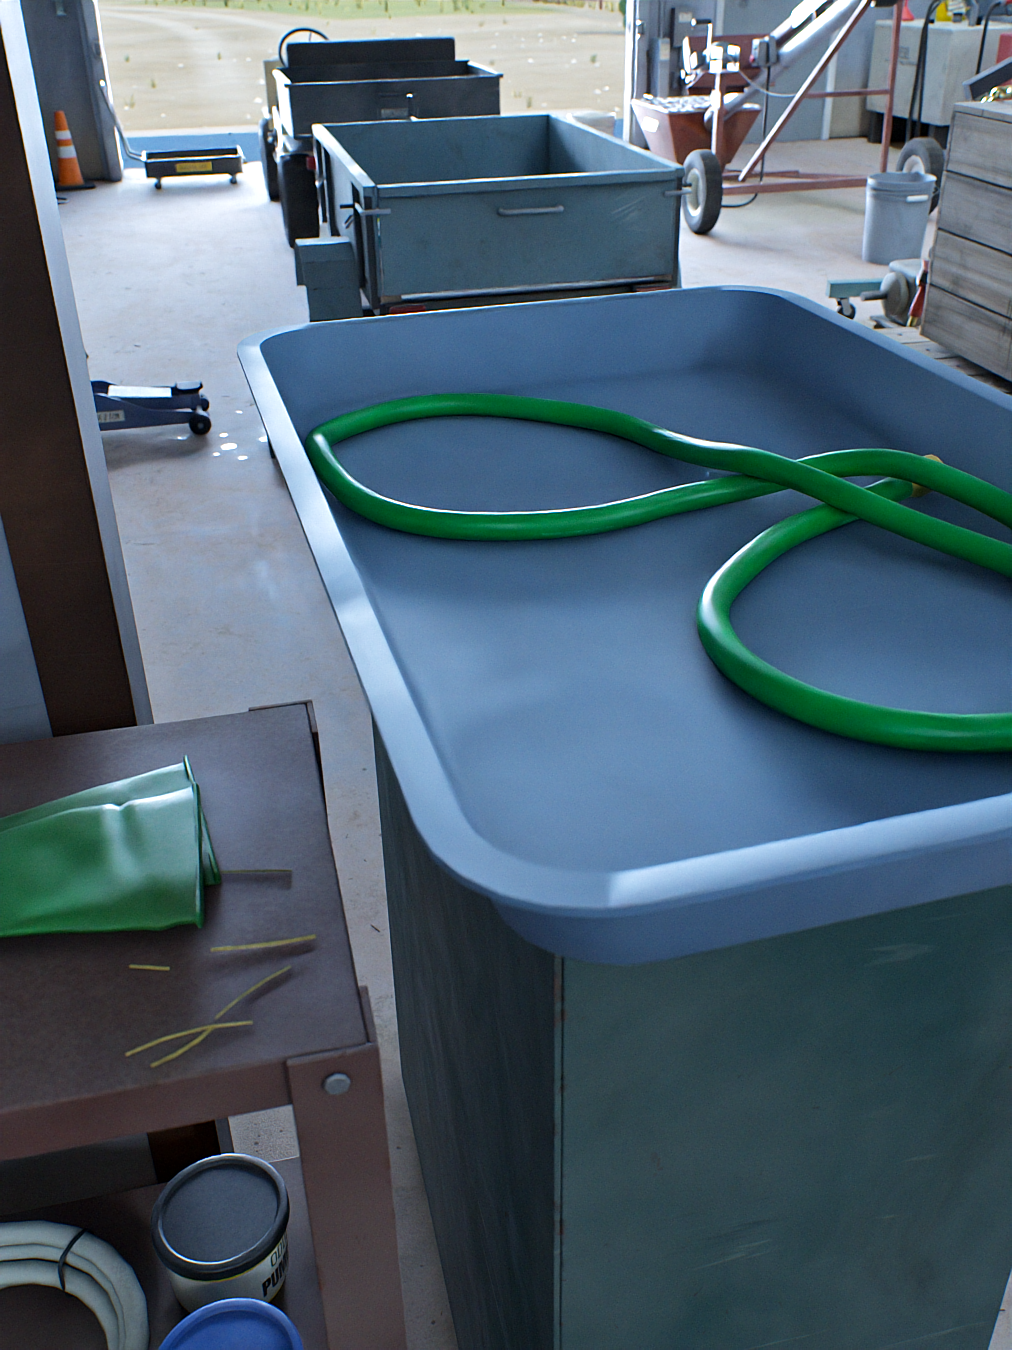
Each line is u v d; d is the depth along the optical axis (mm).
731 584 713
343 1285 615
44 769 734
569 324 1091
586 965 589
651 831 542
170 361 4746
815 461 836
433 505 862
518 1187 786
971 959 648
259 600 2991
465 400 1013
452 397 1013
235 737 759
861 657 669
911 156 6732
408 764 482
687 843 534
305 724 770
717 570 764
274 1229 853
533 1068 675
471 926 842
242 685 2648
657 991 608
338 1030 552
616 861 525
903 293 4481
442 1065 1156
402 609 728
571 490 880
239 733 763
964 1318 820
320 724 2509
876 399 956
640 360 1114
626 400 1049
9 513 785
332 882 640
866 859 428
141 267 6166
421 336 1061
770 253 6143
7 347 738
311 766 731
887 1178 725
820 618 708
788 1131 683
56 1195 1082
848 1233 743
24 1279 879
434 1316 1422
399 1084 1712
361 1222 596
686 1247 714
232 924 614
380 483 899
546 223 3803
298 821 685
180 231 6934
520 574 765
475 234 3772
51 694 851
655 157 4006
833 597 730
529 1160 730
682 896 412
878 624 700
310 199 6200
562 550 794
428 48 6492
